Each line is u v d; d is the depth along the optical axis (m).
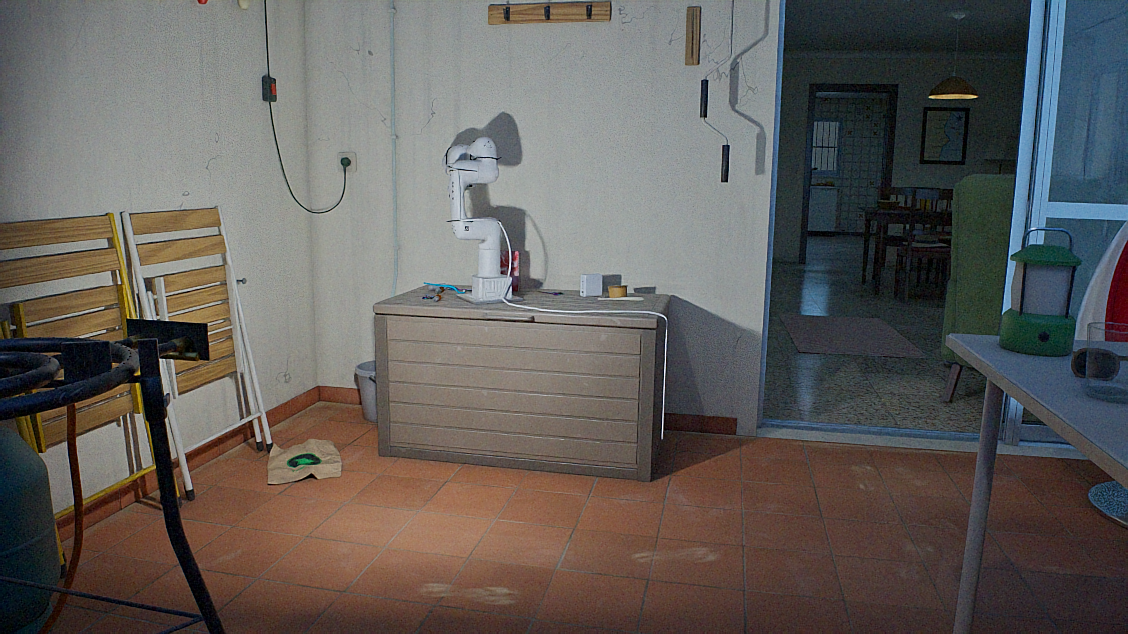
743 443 2.949
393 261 3.227
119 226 2.214
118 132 2.187
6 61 1.808
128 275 2.260
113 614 1.713
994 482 2.570
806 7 6.588
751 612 1.788
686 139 2.896
